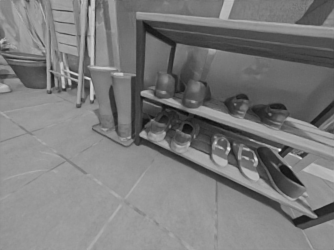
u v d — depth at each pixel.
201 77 0.566
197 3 0.459
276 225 0.352
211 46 0.425
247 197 0.416
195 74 0.583
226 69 0.559
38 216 0.272
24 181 0.329
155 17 0.268
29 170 0.357
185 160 0.519
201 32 0.282
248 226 0.336
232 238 0.304
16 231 0.245
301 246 0.317
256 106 0.415
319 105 0.438
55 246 0.238
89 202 0.314
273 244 0.309
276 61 0.435
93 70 0.412
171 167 0.470
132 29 0.619
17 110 0.607
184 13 0.492
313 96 0.471
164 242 0.273
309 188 0.511
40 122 0.560
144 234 0.279
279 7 0.408
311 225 0.333
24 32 1.162
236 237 0.308
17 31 1.209
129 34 0.639
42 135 0.490
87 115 0.692
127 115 0.485
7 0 1.051
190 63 0.569
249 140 0.602
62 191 0.325
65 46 0.740
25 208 0.279
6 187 0.309
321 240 0.339
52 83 0.952
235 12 0.461
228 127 0.631
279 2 0.403
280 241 0.318
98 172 0.394
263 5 0.389
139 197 0.349
